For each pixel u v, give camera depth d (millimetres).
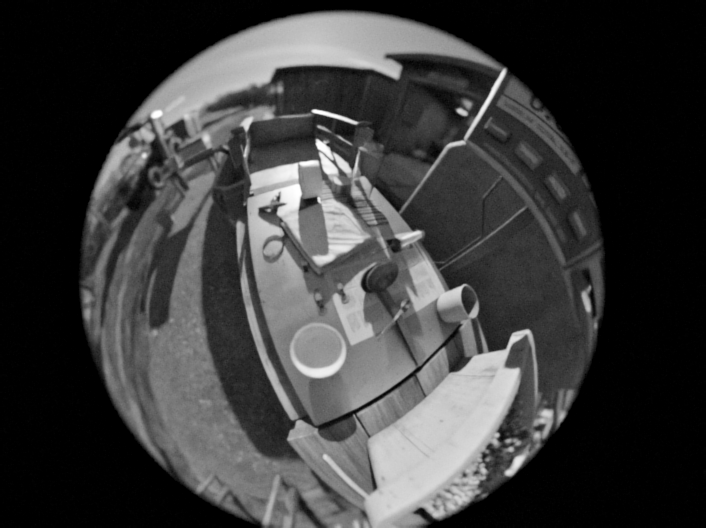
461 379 179
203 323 826
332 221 322
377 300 280
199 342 750
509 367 89
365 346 239
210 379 651
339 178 381
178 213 1207
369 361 228
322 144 613
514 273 274
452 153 323
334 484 86
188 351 679
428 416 143
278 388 233
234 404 621
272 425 619
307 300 258
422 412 163
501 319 335
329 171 461
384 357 235
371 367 224
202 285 949
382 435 150
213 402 565
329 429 161
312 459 121
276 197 333
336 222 322
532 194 60
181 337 702
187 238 1091
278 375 246
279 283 261
